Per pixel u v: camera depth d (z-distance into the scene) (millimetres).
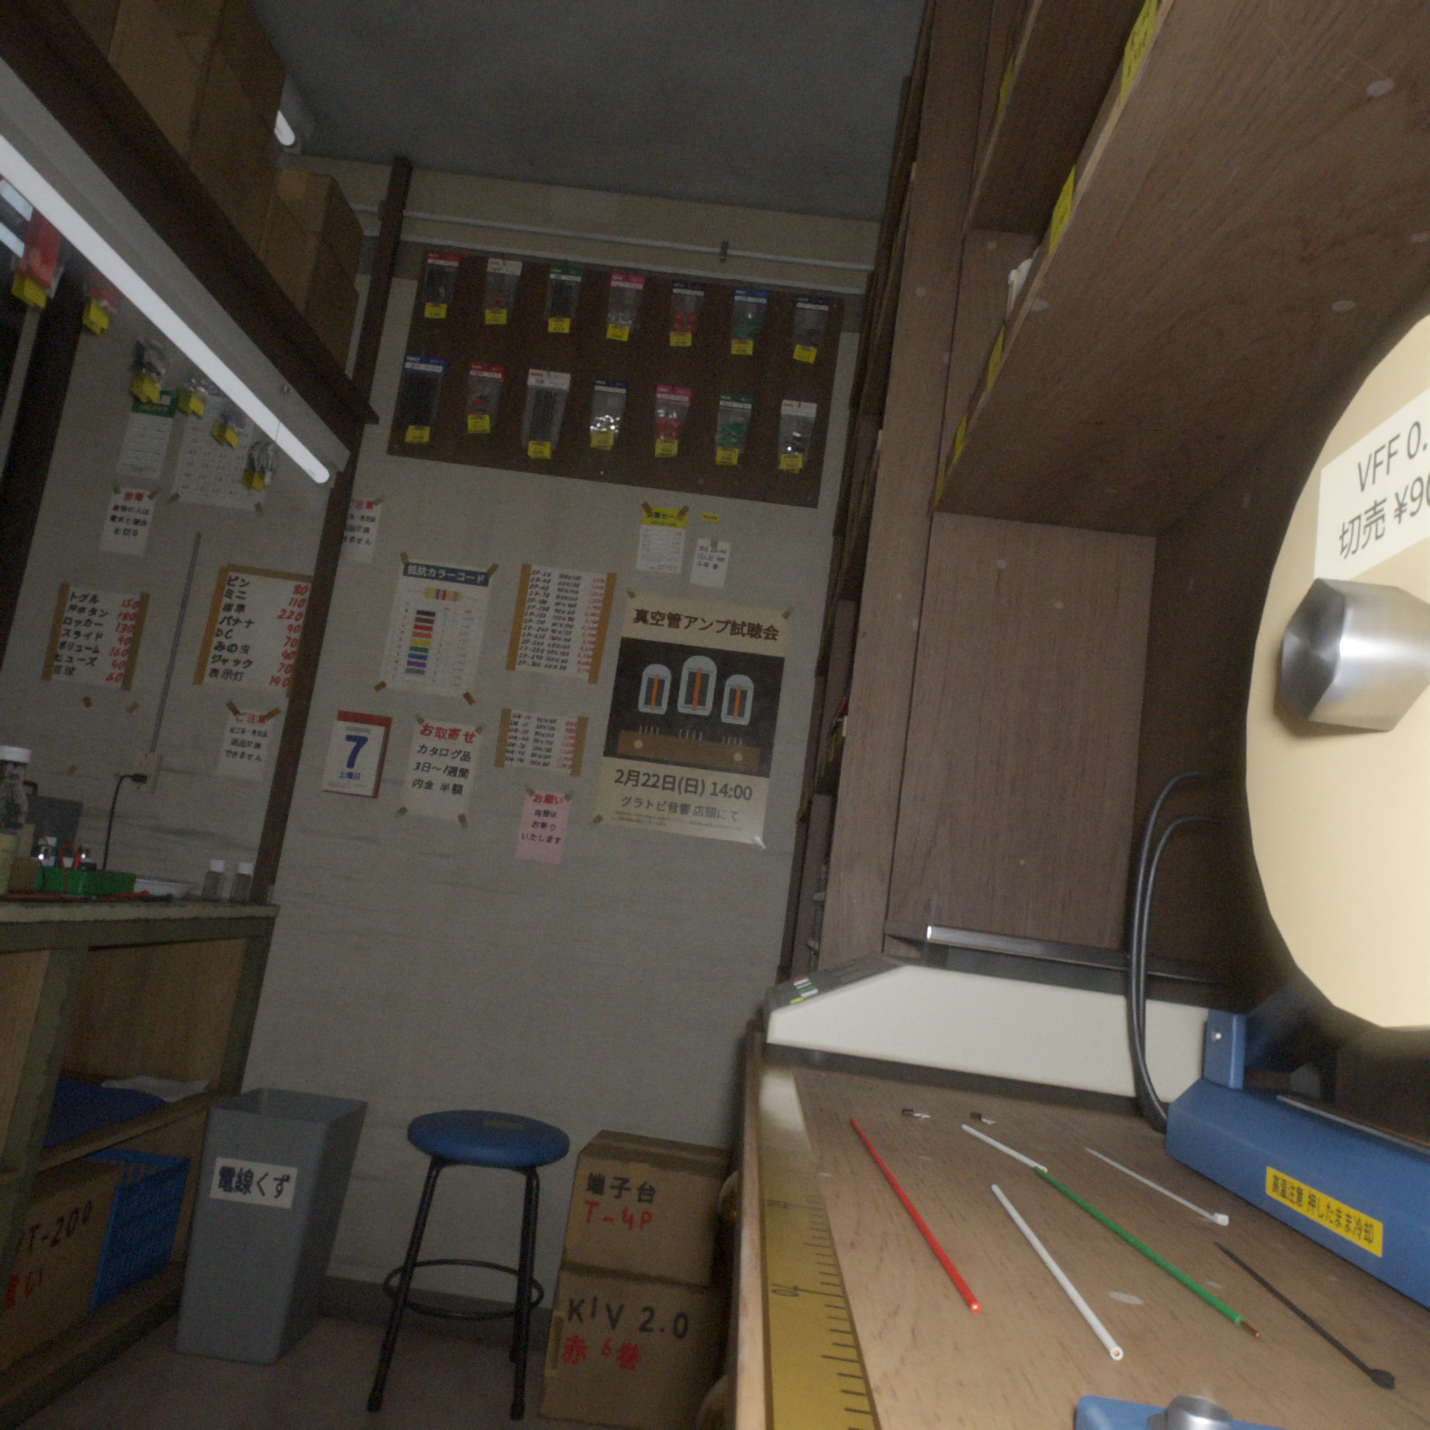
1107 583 1214
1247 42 564
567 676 2583
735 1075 2439
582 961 2483
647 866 2512
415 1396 2084
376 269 2704
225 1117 2175
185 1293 2142
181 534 2656
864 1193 486
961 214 1330
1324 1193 502
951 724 1194
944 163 1340
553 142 2614
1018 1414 282
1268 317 791
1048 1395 297
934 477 1281
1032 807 1179
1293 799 259
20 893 1821
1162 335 830
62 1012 1771
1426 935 203
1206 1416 245
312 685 2574
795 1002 876
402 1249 2399
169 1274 2309
